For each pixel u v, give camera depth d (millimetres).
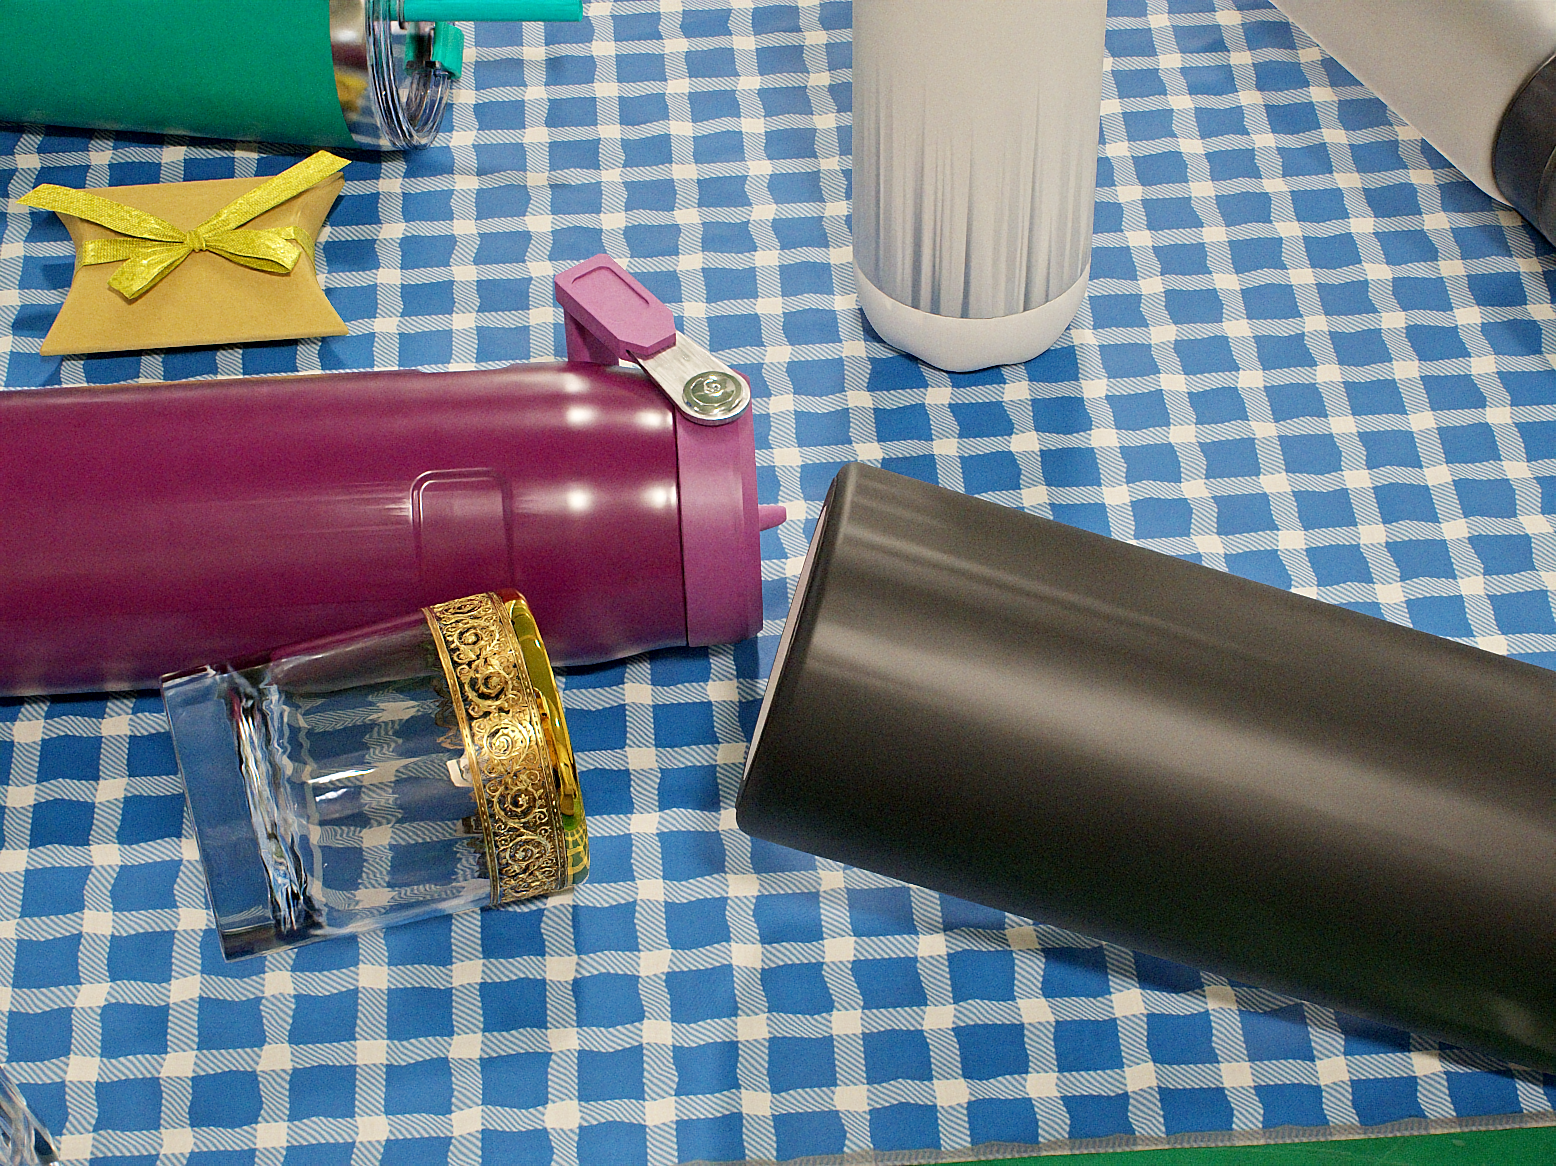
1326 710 751
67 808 880
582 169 1074
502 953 843
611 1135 802
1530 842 748
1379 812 747
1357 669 759
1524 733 758
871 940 844
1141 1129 800
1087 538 776
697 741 894
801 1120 804
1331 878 749
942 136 932
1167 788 746
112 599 857
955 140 931
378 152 1081
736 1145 799
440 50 1086
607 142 1084
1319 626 768
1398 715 754
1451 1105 805
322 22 1021
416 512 856
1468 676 767
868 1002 830
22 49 1043
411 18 1059
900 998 831
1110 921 768
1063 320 990
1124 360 1003
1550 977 754
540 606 863
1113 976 834
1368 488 961
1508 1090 808
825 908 852
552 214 1057
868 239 977
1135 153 1076
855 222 984
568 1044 822
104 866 865
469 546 857
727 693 906
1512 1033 767
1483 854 747
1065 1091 809
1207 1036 821
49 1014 831
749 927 848
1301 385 993
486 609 823
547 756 805
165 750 894
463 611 825
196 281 1002
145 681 880
